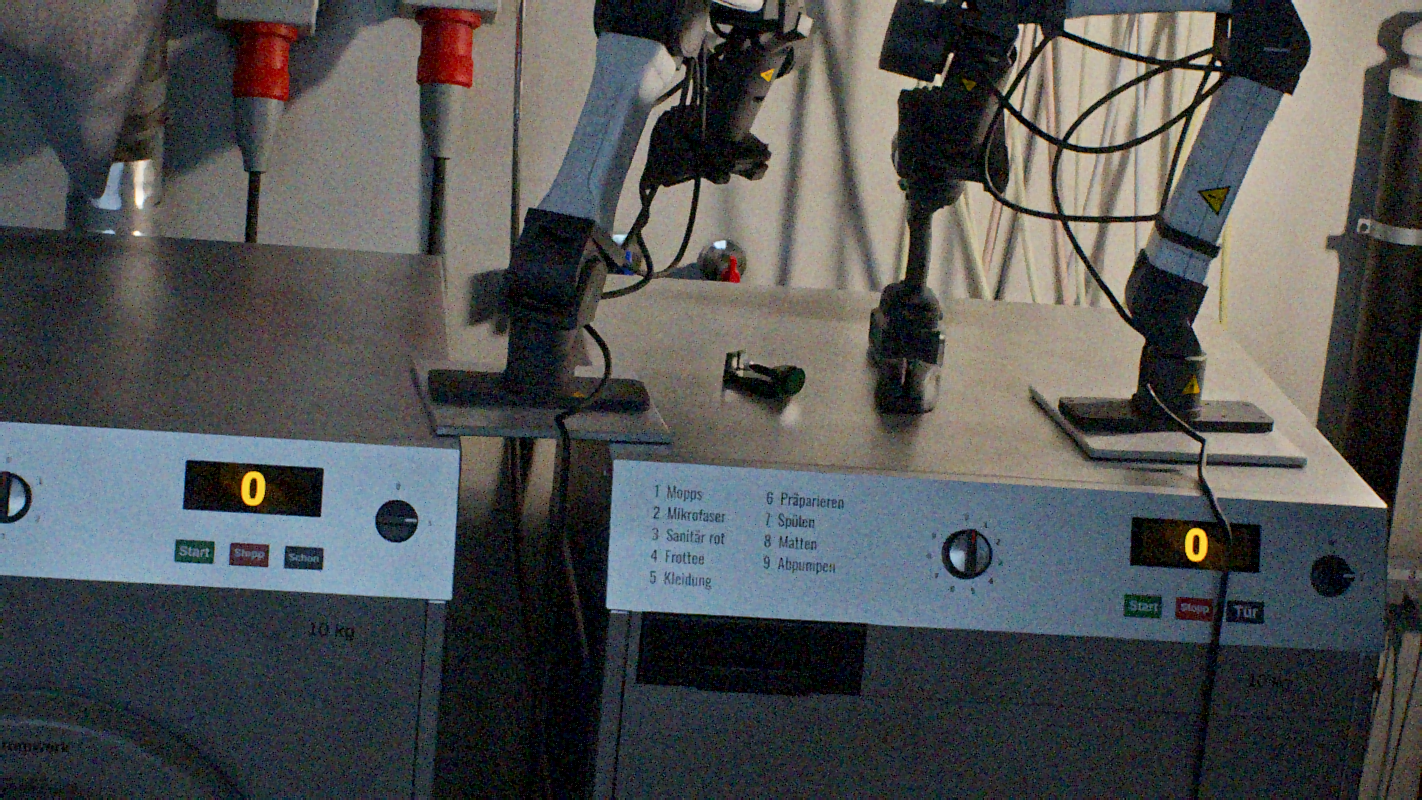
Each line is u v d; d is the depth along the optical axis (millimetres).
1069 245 4059
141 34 3470
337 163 3945
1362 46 4029
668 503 3069
